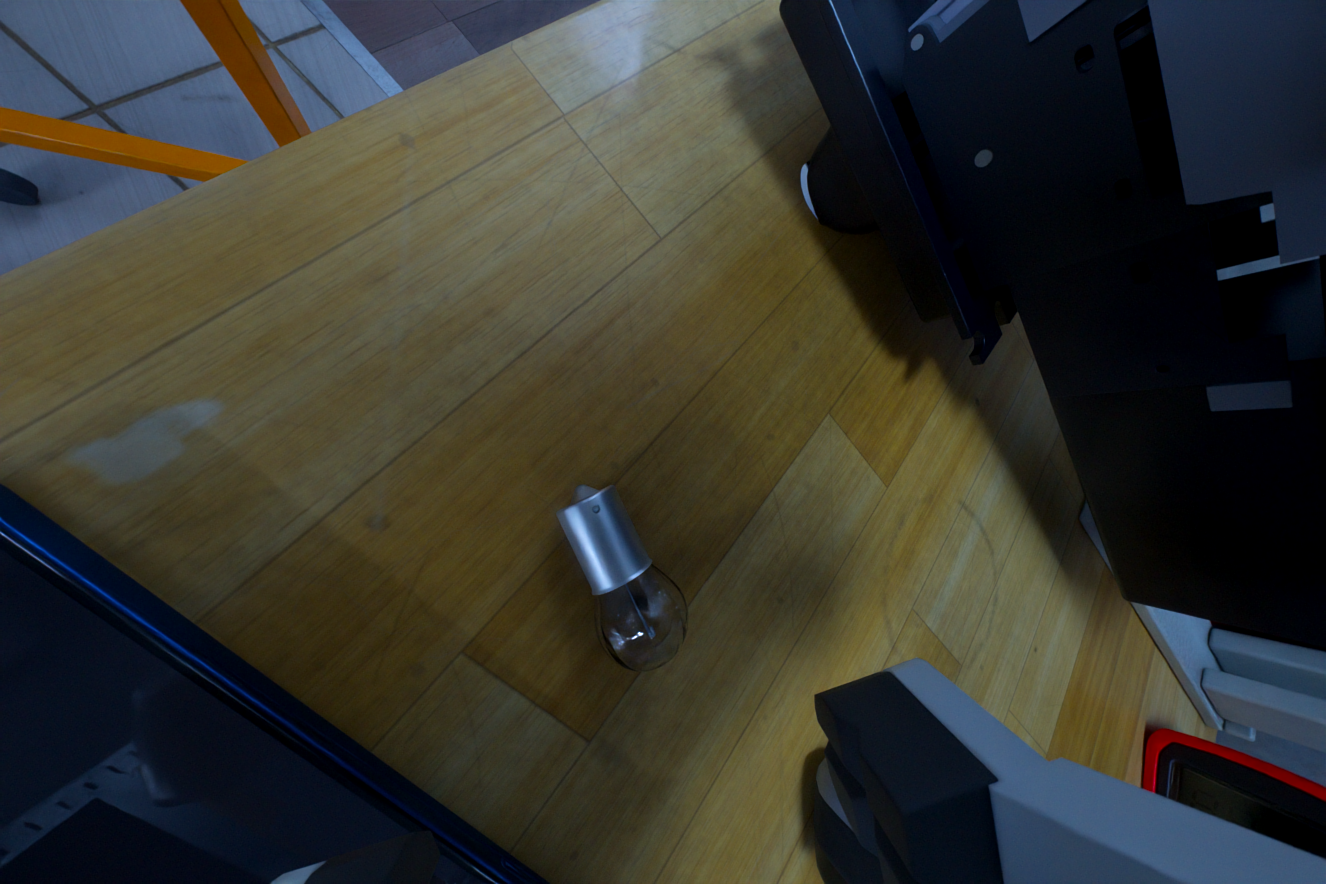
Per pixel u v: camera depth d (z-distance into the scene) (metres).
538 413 0.101
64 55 0.644
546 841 0.094
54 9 0.643
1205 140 0.079
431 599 0.088
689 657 0.113
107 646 0.062
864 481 0.148
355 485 0.084
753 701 0.121
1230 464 0.123
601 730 0.102
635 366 0.113
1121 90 0.085
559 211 0.107
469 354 0.095
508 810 0.092
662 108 0.123
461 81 0.098
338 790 0.072
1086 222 0.102
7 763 0.057
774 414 0.133
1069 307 0.117
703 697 0.114
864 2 0.125
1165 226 0.093
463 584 0.091
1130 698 0.227
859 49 0.101
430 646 0.087
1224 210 0.086
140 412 0.072
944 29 0.097
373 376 0.087
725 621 0.119
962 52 0.096
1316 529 0.120
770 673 0.125
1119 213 0.097
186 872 0.064
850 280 0.153
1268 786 0.193
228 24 0.378
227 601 0.075
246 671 0.072
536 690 0.096
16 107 0.618
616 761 0.103
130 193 0.664
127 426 0.071
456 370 0.093
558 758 0.097
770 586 0.127
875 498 0.150
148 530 0.071
